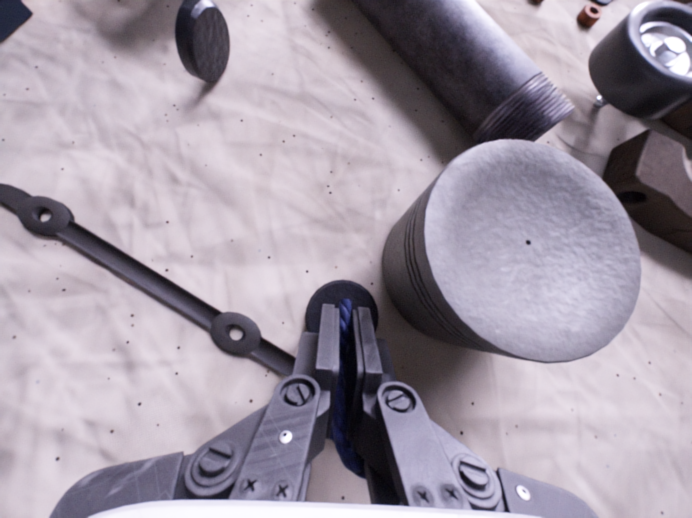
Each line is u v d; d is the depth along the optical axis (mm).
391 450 62
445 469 59
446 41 143
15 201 134
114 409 122
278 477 53
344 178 158
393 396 76
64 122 149
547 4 207
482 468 63
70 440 118
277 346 132
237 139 157
